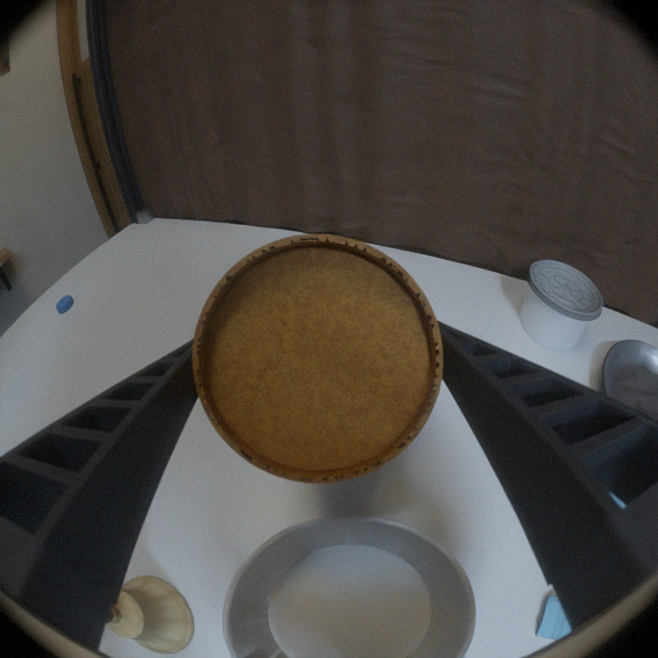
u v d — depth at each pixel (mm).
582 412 50
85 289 535
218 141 543
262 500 252
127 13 335
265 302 98
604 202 312
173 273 532
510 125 324
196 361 91
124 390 72
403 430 96
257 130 488
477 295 433
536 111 285
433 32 273
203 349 96
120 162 622
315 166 501
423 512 234
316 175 513
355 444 97
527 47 228
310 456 98
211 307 93
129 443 53
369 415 97
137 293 498
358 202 521
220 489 259
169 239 641
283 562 188
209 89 462
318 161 494
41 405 324
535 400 64
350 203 526
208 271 523
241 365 99
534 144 318
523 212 392
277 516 241
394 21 276
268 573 175
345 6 283
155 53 419
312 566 201
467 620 113
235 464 278
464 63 286
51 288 566
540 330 345
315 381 98
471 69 287
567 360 332
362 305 97
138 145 617
